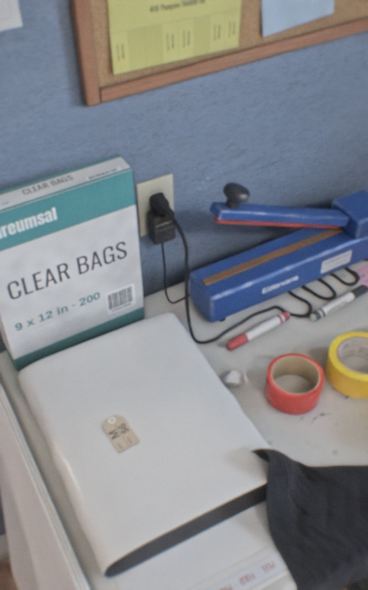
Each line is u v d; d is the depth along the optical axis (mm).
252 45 1040
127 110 1017
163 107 1045
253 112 1143
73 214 981
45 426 999
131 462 934
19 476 1068
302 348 1154
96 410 1000
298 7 1032
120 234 1053
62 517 940
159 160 1109
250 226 1329
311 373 1082
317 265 1233
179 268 1305
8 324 1053
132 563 888
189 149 1126
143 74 978
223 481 910
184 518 872
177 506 884
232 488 902
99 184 970
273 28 1031
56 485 975
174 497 894
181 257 1288
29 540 1162
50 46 894
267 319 1206
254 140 1186
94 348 1089
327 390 1088
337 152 1316
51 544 946
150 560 890
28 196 939
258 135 1183
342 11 1084
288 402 1032
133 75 971
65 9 872
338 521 922
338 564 886
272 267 1196
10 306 1031
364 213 1231
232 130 1146
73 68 930
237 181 1231
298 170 1294
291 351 1150
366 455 999
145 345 1092
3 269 979
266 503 908
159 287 1312
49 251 1002
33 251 986
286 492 930
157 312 1226
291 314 1207
